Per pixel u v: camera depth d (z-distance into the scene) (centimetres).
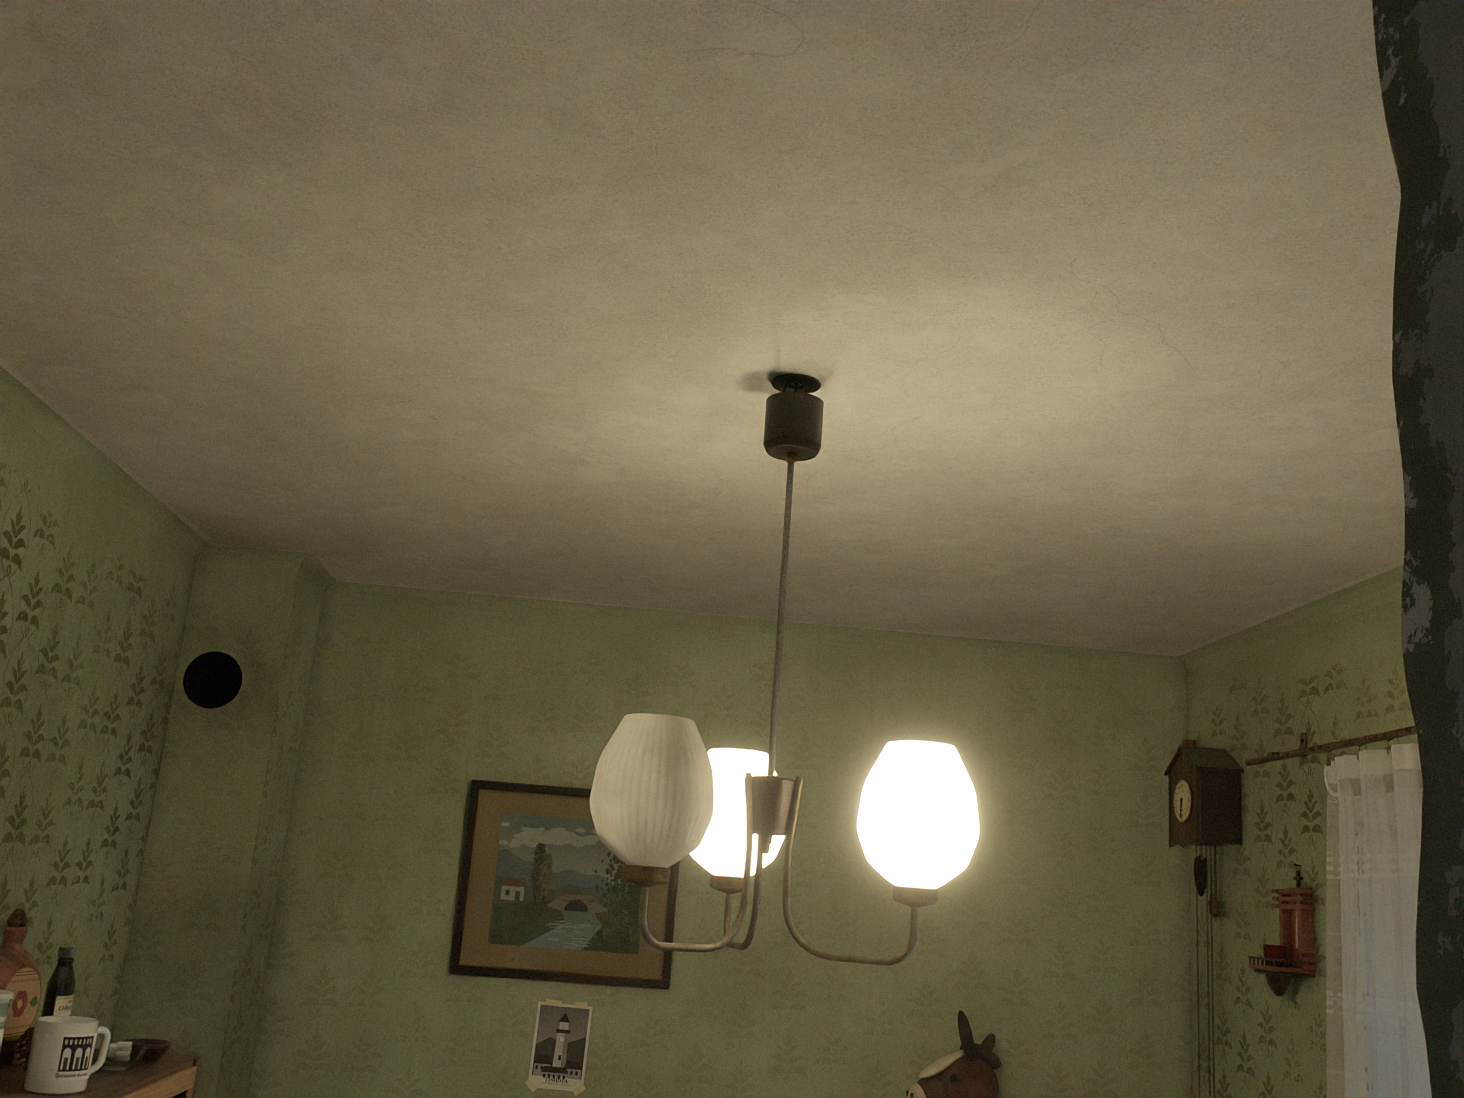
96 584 264.0
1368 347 168.0
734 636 359.0
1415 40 18.0
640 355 187.9
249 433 235.4
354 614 352.0
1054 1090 337.7
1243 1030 315.5
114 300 182.9
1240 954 320.5
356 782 341.7
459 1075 327.0
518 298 172.6
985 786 354.9
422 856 338.7
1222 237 144.2
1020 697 361.5
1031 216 142.8
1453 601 16.1
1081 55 115.7
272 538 310.6
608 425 217.4
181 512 293.3
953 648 362.8
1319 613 296.5
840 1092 333.4
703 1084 331.1
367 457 244.0
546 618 355.9
